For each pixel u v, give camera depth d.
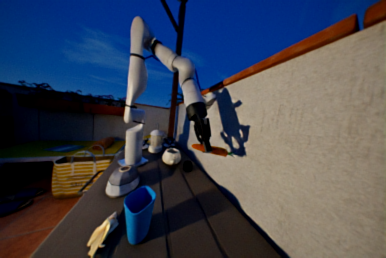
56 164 0.693
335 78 0.166
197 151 0.629
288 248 0.202
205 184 0.395
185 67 0.309
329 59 0.174
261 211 0.256
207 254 0.184
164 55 0.353
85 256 0.163
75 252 0.166
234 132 0.361
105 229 0.196
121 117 1.536
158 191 0.331
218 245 0.201
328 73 0.174
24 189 0.703
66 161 0.792
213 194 0.344
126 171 0.325
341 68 0.161
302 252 0.183
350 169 0.147
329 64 0.173
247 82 0.327
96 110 1.258
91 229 0.203
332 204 0.158
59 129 1.247
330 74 0.171
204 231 0.223
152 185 0.357
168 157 0.511
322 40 0.173
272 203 0.235
